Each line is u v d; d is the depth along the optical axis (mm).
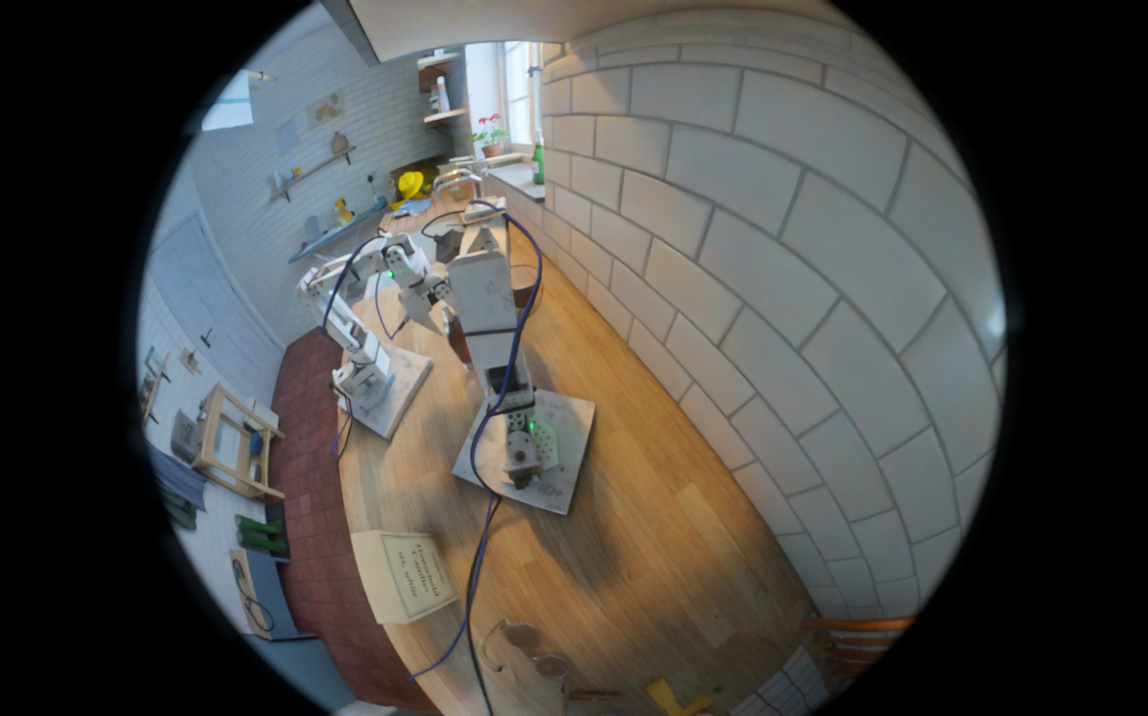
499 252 196
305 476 923
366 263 217
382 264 228
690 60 108
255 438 773
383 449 336
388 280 920
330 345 1660
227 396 509
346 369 328
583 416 373
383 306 568
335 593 500
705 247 236
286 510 711
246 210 567
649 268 336
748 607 172
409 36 74
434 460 336
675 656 142
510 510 298
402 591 130
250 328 1042
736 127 129
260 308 1182
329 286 210
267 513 606
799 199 119
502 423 364
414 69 794
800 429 189
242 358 883
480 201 257
